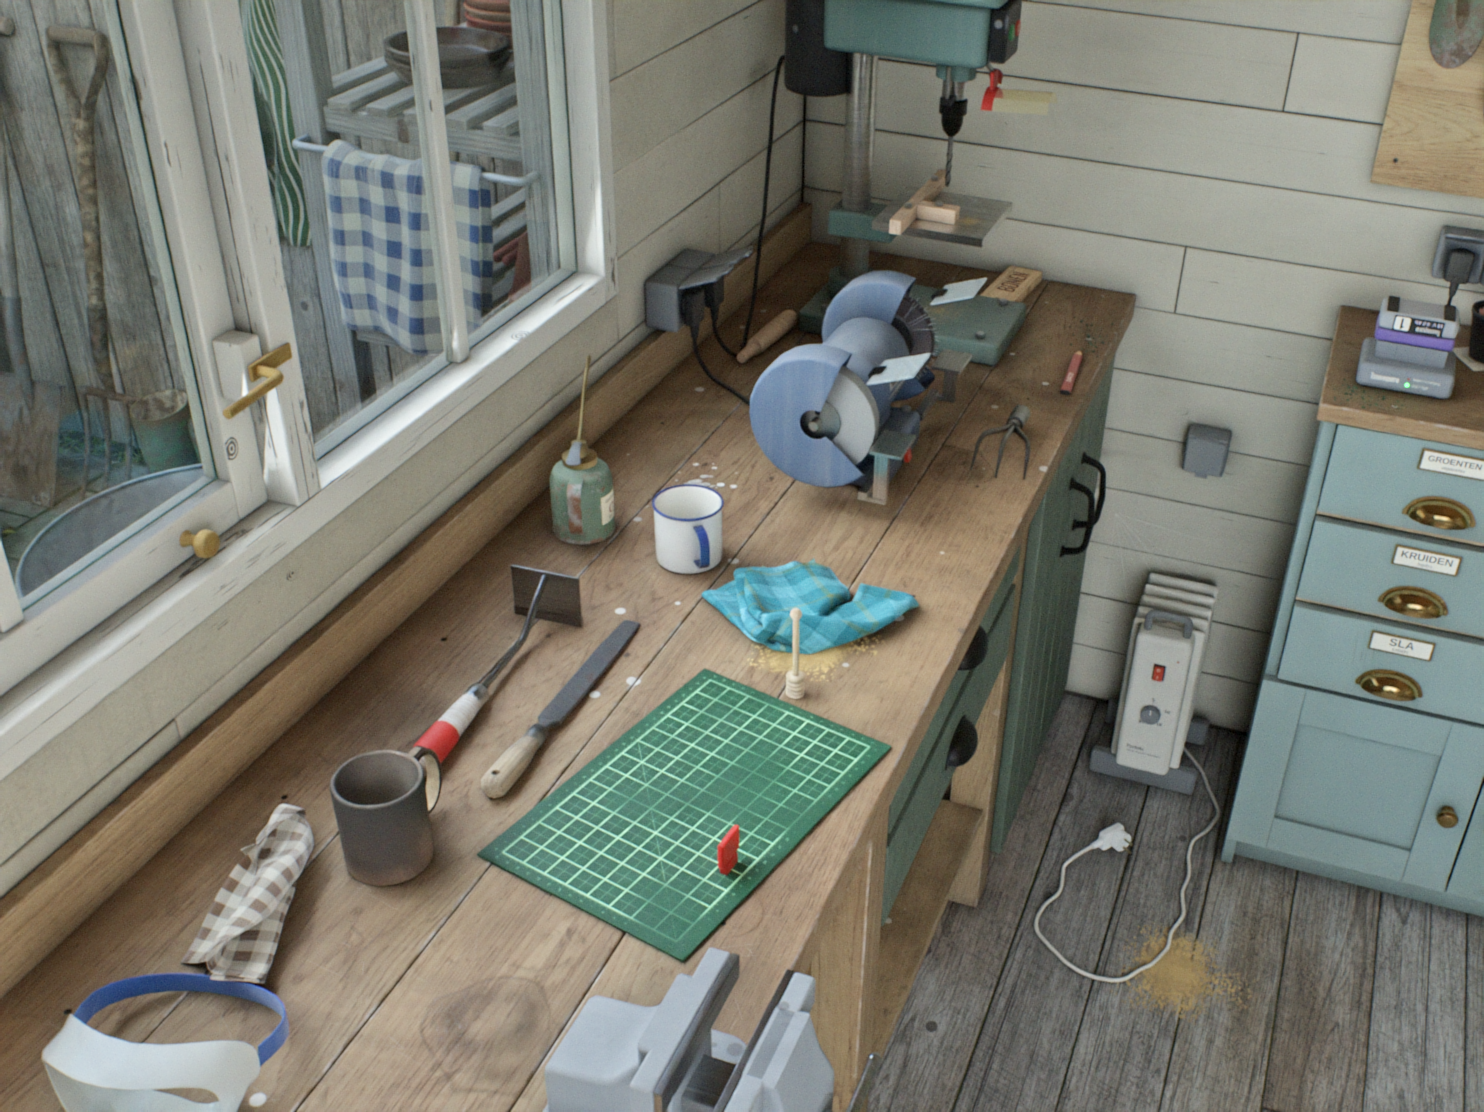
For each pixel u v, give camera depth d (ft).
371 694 5.404
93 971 4.309
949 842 8.060
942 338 7.870
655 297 7.316
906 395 7.154
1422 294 8.250
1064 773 9.705
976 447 6.919
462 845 4.788
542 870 4.695
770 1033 3.699
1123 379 9.070
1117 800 9.511
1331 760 8.426
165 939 4.418
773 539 6.378
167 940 4.415
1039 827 9.274
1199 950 8.485
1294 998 8.223
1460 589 7.631
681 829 4.872
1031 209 8.720
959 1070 7.737
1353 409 7.323
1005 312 8.154
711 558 6.128
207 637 4.820
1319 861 8.966
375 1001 4.258
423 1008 4.246
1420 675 7.950
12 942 4.206
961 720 6.779
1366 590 7.803
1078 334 8.248
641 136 6.949
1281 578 9.399
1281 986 8.292
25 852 4.277
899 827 5.992
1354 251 8.250
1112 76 8.196
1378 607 7.829
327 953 4.397
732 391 7.475
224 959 4.279
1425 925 8.715
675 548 6.060
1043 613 8.195
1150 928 8.610
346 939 4.444
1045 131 8.468
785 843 4.838
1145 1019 8.061
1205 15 7.889
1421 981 8.360
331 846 4.761
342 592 5.479
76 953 4.361
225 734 4.899
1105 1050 7.879
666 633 5.783
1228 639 9.745
